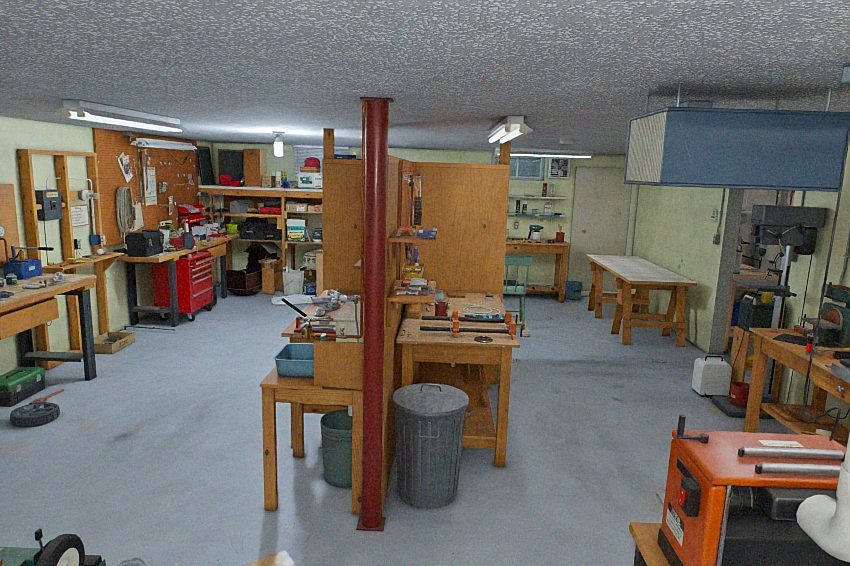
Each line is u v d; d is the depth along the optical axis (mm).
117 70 2088
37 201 5049
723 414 4692
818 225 4417
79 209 5645
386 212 2844
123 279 6526
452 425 3182
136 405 4500
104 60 1886
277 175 8344
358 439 3093
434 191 4895
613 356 6111
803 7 1071
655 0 1058
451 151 8779
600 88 2145
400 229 3146
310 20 1284
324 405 3836
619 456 3932
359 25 1315
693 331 6691
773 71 1704
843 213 4248
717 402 4834
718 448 1626
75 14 1298
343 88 2370
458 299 4746
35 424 4088
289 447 3908
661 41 1375
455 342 3552
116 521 3047
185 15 1276
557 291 8635
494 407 4684
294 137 6566
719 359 5122
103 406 4462
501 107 2874
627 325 6541
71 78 2334
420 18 1237
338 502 3285
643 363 5913
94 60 1892
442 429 3155
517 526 3116
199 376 5155
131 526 3009
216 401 4625
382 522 3099
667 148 1971
